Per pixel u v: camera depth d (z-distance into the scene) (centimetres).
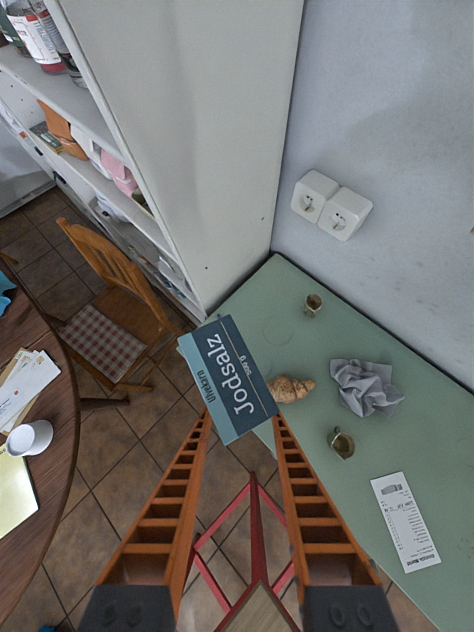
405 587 42.8
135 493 121.5
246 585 106.4
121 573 8.2
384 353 59.7
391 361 58.9
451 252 38.1
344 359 58.5
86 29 16.9
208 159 32.8
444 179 32.1
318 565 8.1
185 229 38.7
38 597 107.3
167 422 134.3
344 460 47.1
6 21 37.7
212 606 104.0
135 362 104.6
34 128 71.2
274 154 43.7
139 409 137.7
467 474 49.1
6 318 82.1
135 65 20.2
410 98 28.9
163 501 9.8
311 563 8.0
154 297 92.2
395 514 46.9
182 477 11.4
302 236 61.8
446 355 54.7
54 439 66.2
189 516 9.8
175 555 8.0
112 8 17.2
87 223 197.6
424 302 48.7
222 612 103.2
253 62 28.4
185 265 45.4
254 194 47.4
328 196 43.1
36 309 83.2
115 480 124.1
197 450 12.3
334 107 35.5
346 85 32.6
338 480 49.5
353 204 41.5
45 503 60.4
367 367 57.1
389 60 27.9
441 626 40.7
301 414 54.8
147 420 135.1
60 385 72.2
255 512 77.0
